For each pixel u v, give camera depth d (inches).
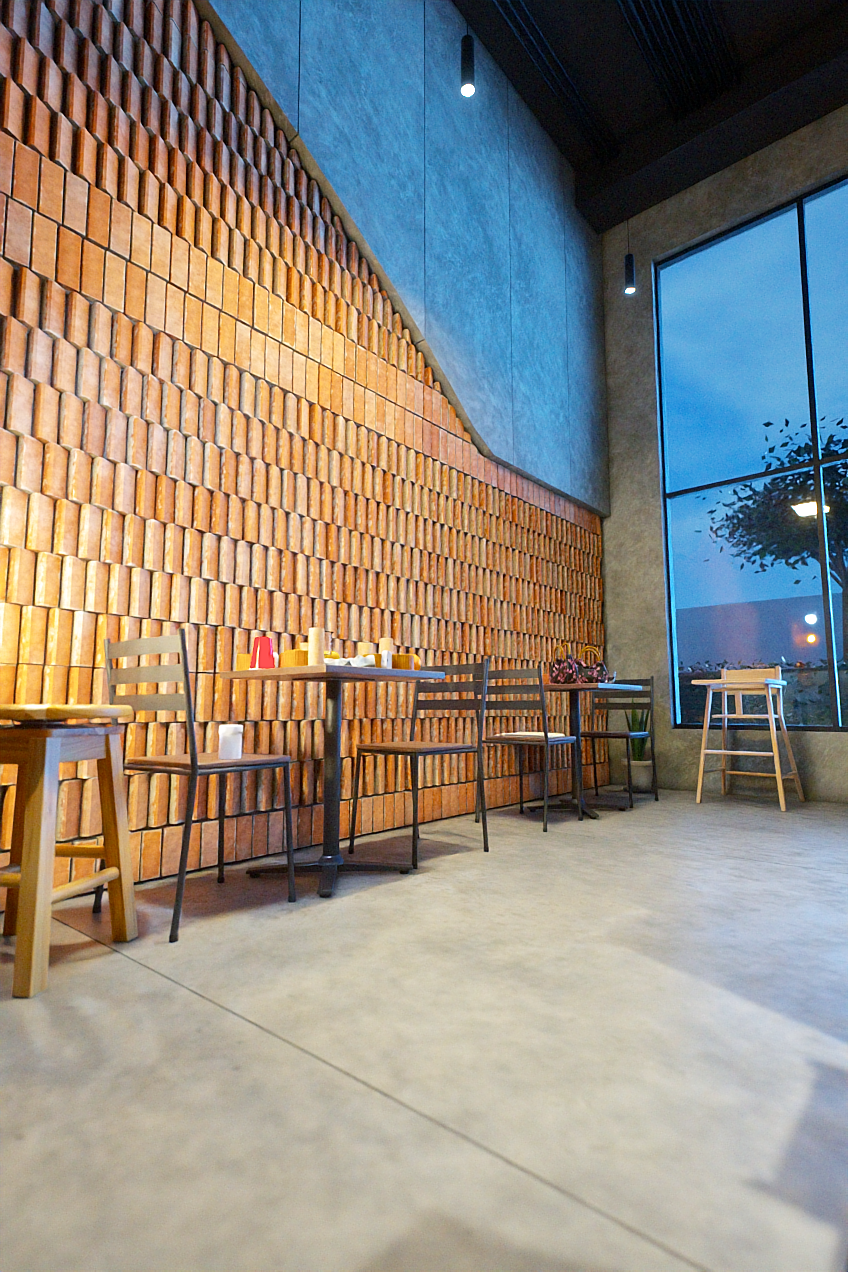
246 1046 45.37
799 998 53.05
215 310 103.38
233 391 104.66
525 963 59.84
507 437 164.63
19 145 83.24
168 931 68.78
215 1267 27.75
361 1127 36.64
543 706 126.37
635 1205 31.07
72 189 87.79
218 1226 29.87
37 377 82.25
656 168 193.00
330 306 122.75
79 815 82.80
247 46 109.85
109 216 92.01
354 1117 37.52
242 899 80.09
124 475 89.62
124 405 90.86
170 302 97.41
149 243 95.66
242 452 105.47
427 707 118.17
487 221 165.05
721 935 67.47
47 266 84.45
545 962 60.09
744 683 157.63
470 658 148.63
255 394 109.45
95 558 86.43
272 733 105.72
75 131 90.18
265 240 113.14
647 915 73.81
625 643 203.34
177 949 63.63
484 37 168.20
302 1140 35.59
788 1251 28.64
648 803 161.19
